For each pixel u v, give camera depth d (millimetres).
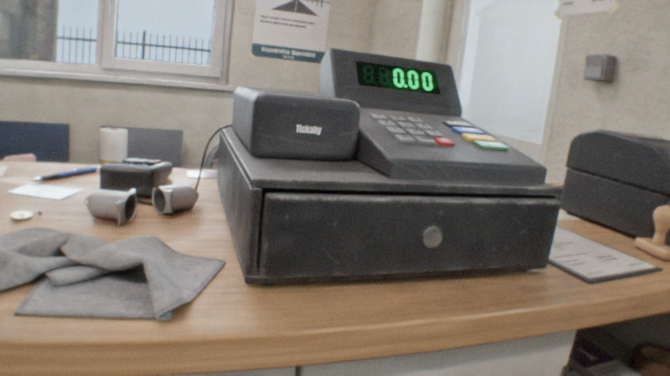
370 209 406
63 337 292
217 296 383
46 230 443
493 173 478
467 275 487
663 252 588
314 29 2522
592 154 765
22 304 318
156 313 328
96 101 2252
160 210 589
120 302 345
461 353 442
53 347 287
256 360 338
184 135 2432
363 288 431
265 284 416
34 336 286
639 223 677
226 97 2457
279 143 470
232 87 2427
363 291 424
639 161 680
